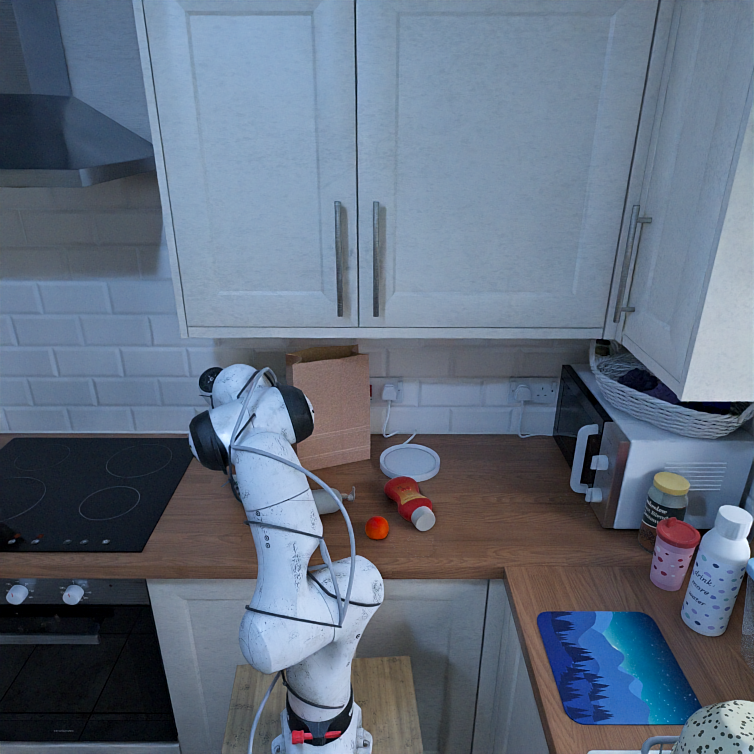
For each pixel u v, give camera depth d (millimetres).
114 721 1550
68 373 1774
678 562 1203
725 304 1011
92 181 1113
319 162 1227
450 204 1268
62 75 1416
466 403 1816
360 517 1467
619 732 956
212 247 1301
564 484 1602
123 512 1474
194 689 1500
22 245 1621
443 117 1197
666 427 1345
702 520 1398
